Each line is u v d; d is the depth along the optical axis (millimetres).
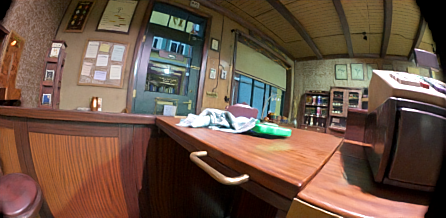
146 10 1511
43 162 303
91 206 453
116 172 545
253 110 719
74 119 401
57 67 783
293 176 128
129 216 577
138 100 1738
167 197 710
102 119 479
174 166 721
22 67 362
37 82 703
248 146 249
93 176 475
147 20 1576
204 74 2199
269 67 3461
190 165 777
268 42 3090
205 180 851
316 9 1553
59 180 356
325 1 1268
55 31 779
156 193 670
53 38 798
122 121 531
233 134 361
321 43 2575
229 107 714
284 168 151
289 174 133
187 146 315
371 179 88
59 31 845
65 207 352
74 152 419
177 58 1976
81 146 441
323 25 1897
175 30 1879
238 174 181
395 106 62
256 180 154
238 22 2486
